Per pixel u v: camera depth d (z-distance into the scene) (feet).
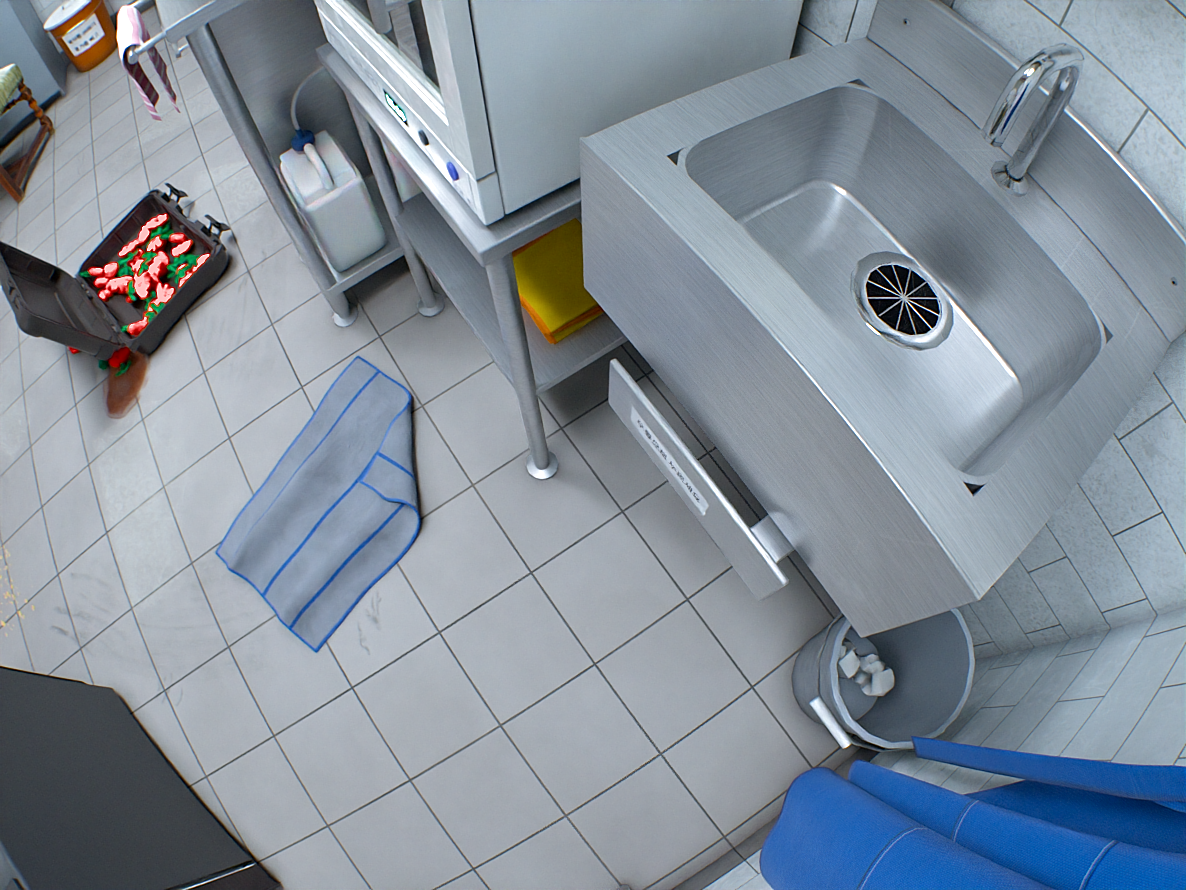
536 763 3.584
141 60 6.307
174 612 3.860
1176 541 1.665
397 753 3.592
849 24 1.834
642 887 3.303
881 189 1.890
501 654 3.811
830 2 1.828
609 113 1.873
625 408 2.223
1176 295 1.263
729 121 1.579
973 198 1.583
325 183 3.586
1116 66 1.071
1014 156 1.455
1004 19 1.302
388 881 3.295
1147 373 1.329
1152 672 1.598
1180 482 1.566
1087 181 1.367
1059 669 2.324
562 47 1.537
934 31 1.512
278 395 4.411
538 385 3.241
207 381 4.466
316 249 3.862
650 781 3.540
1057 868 0.896
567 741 3.630
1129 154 1.211
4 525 4.051
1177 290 1.251
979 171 1.550
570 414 4.333
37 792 1.989
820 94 1.649
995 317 1.756
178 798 3.150
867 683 3.548
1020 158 1.434
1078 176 1.387
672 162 1.520
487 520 4.094
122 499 4.142
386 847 3.377
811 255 1.936
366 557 3.978
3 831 1.543
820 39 1.998
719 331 1.528
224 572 3.967
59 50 6.296
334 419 4.312
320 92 3.763
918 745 2.155
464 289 3.442
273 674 3.741
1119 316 1.390
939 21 1.469
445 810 3.474
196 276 4.506
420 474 4.200
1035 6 1.176
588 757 3.596
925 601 1.331
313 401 4.389
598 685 3.745
